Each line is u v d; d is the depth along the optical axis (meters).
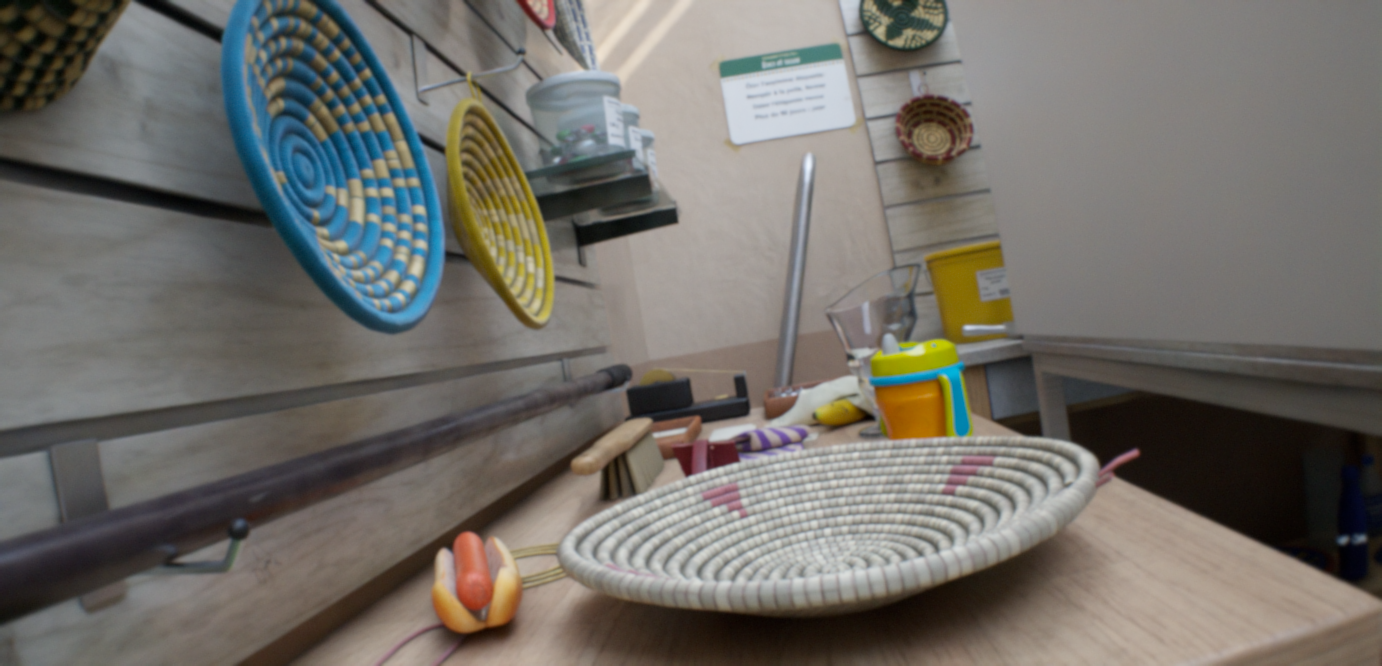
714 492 0.491
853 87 1.800
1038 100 0.904
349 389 0.508
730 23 1.831
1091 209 0.816
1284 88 0.437
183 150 0.353
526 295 0.706
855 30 1.778
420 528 0.549
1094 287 0.847
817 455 0.519
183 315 0.340
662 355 1.857
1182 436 1.716
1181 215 0.619
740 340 1.836
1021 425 1.764
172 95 0.347
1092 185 0.800
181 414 0.341
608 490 0.756
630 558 0.398
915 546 0.401
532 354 0.901
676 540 0.433
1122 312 0.781
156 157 0.332
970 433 0.606
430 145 0.720
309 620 0.422
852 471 0.492
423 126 0.681
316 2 0.410
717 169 1.838
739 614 0.372
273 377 0.407
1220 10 0.488
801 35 1.813
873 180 1.797
